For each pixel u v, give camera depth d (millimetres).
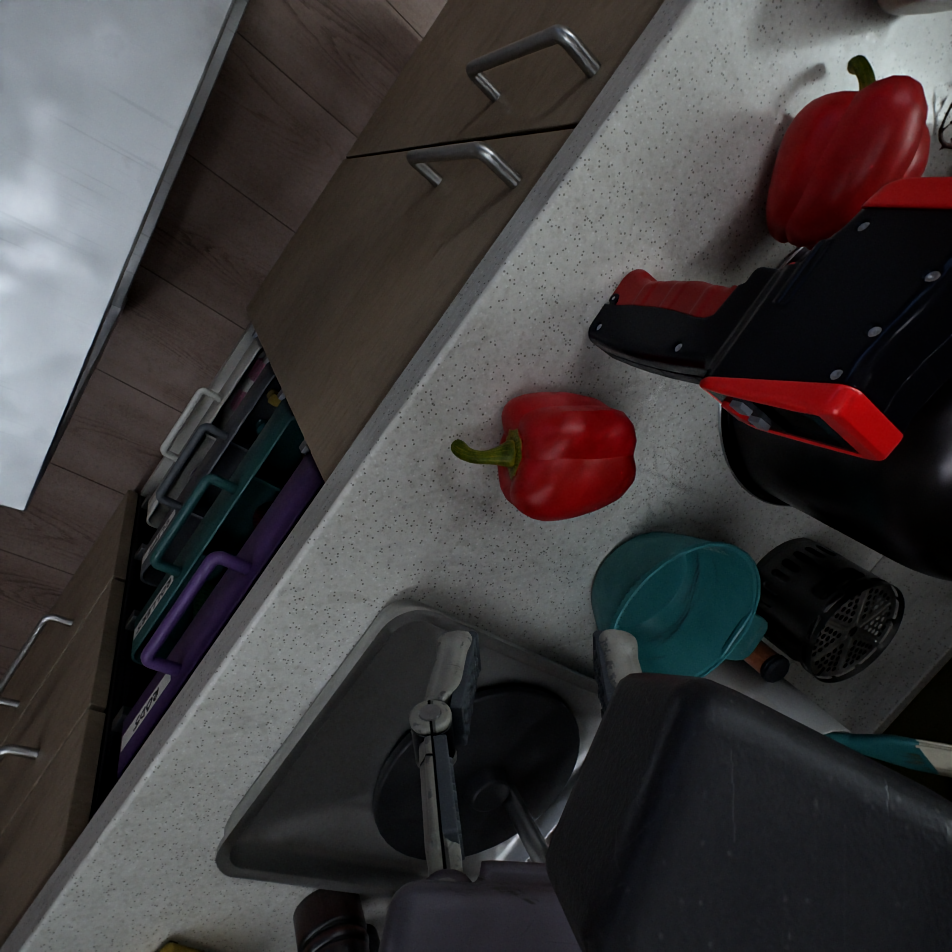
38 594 1223
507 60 487
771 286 291
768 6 357
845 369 244
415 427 383
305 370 621
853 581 496
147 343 1117
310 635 416
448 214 521
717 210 398
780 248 427
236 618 418
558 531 456
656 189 377
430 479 401
